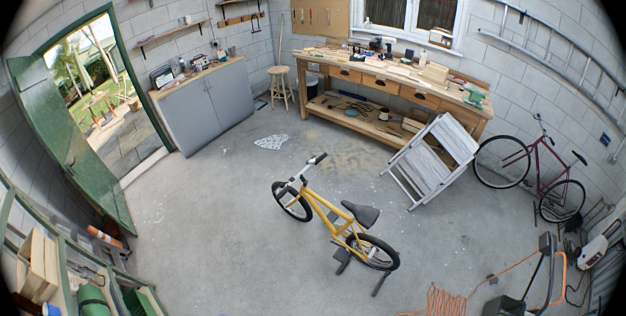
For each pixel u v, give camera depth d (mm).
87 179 1015
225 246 1453
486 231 1344
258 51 2763
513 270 1007
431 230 1454
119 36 1148
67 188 1014
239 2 2067
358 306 1106
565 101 800
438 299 1043
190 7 1624
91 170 1181
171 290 1134
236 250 1432
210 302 1114
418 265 1263
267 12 2490
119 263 1024
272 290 1213
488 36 1133
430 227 1475
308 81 2871
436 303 1020
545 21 577
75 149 962
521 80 1113
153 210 1676
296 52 2023
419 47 1683
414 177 1613
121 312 540
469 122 1293
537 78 966
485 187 1687
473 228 1395
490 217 1434
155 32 1472
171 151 2311
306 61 1996
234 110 2445
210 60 2185
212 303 1110
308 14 2173
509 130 1459
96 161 1418
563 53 607
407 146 1596
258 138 2405
